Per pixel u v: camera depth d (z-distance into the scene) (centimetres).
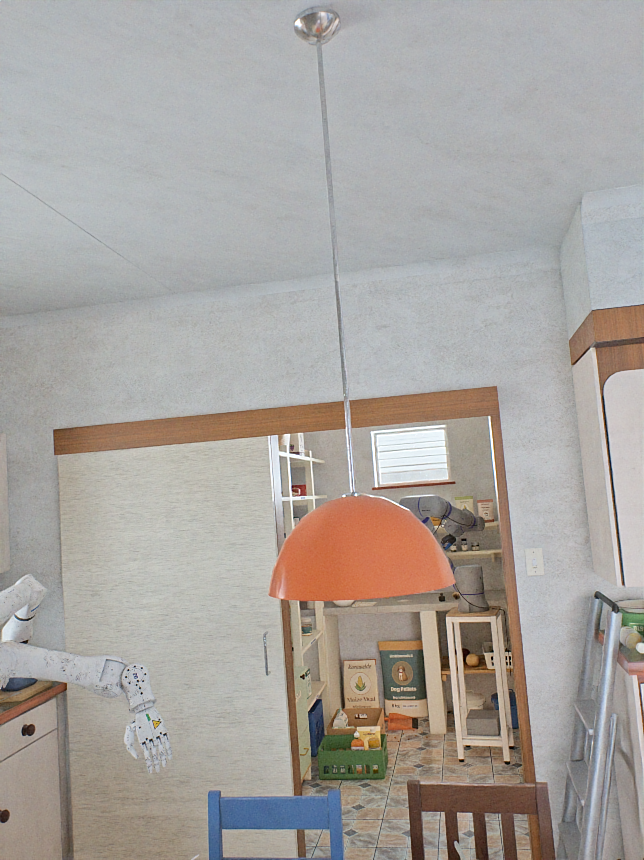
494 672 505.1
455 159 230.3
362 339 342.7
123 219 258.1
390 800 402.6
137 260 301.4
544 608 318.2
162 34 159.1
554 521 320.3
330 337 345.7
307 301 349.2
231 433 344.1
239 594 338.9
